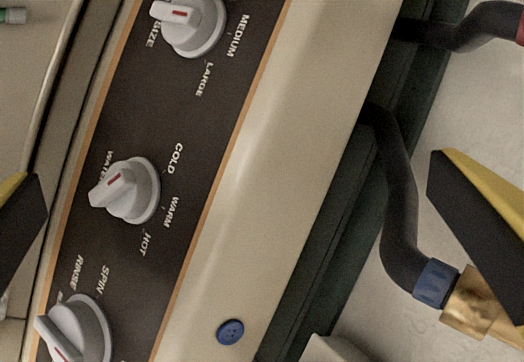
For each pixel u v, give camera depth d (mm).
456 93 355
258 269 315
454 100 355
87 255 361
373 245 390
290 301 452
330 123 305
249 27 291
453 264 327
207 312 304
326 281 412
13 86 330
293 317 443
